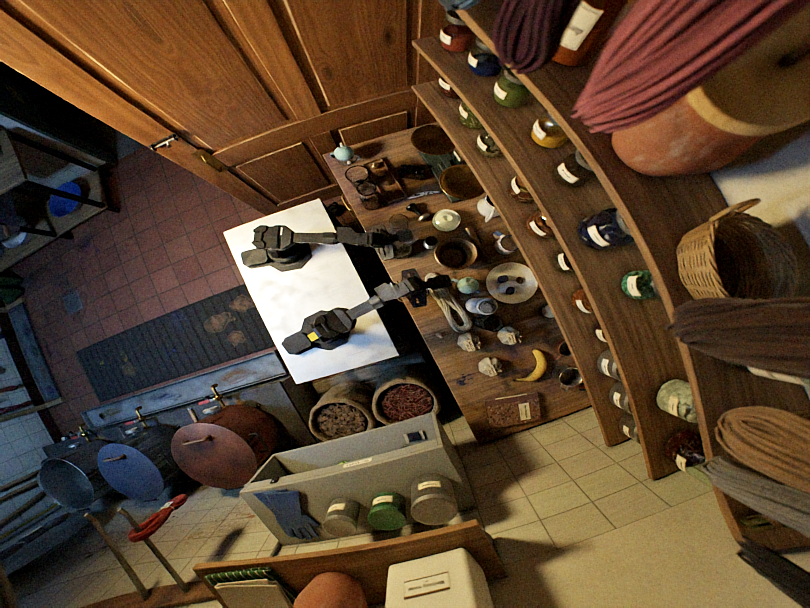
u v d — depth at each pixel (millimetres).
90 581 1058
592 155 505
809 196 379
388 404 1854
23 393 2378
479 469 1280
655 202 503
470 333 1433
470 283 1334
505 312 1460
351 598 574
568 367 1378
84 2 526
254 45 724
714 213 496
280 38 726
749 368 447
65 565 1223
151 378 2450
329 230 1621
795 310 181
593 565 603
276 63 835
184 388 2257
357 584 642
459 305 1447
